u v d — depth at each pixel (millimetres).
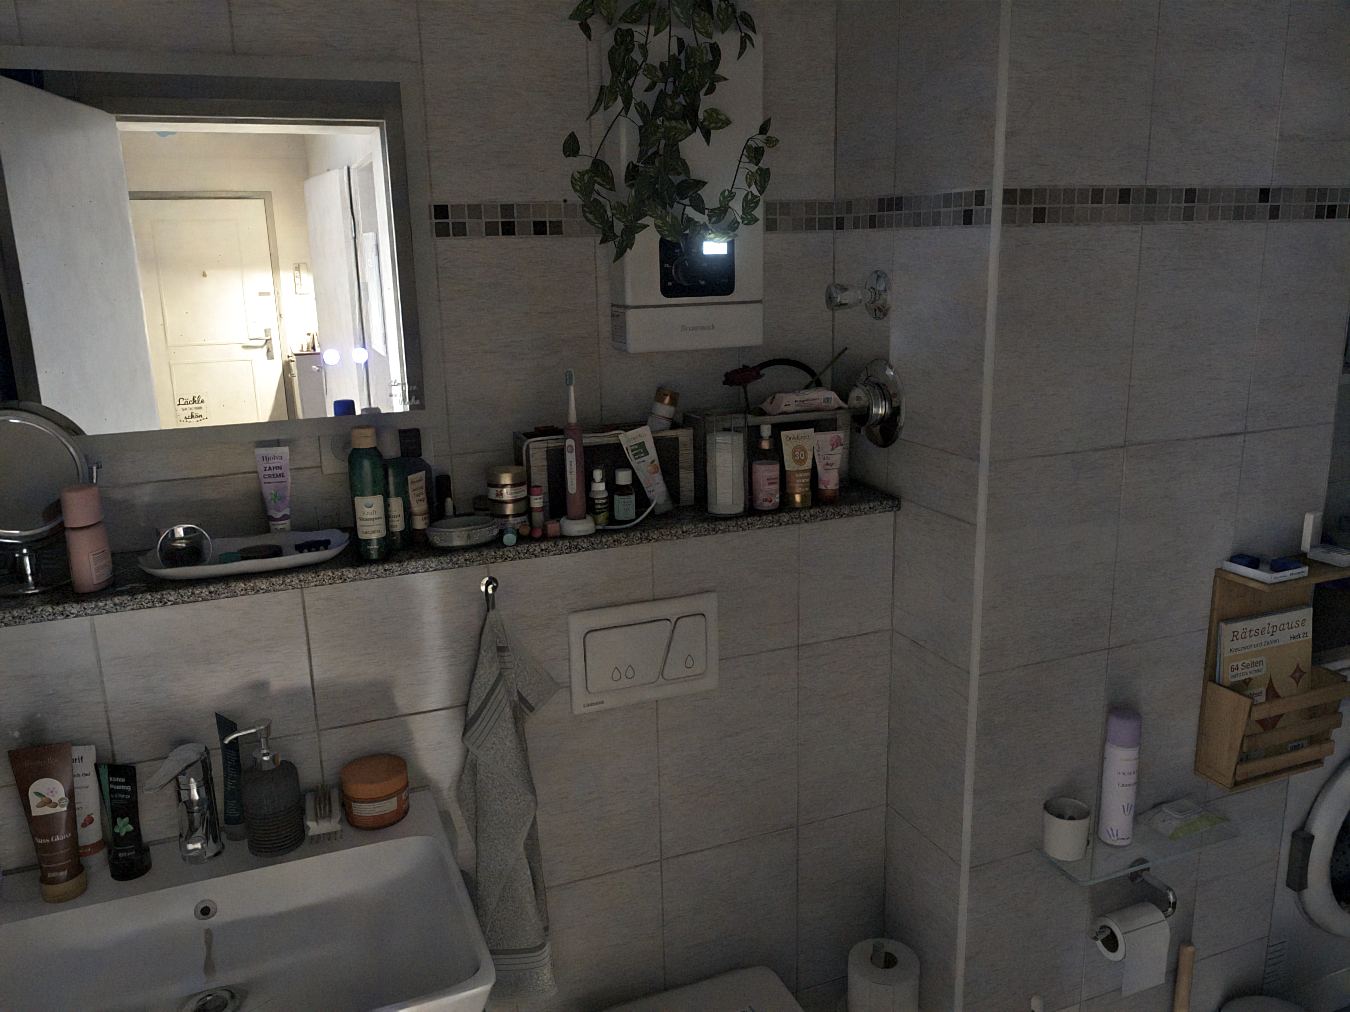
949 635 1673
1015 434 1557
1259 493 1777
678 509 1711
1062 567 1646
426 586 1501
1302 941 2188
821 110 1802
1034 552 1618
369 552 1459
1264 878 2003
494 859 1562
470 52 1572
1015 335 1519
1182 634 1780
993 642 1626
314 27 1487
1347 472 2835
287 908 1374
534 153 1638
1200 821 1739
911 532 1740
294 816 1402
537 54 1608
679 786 1732
